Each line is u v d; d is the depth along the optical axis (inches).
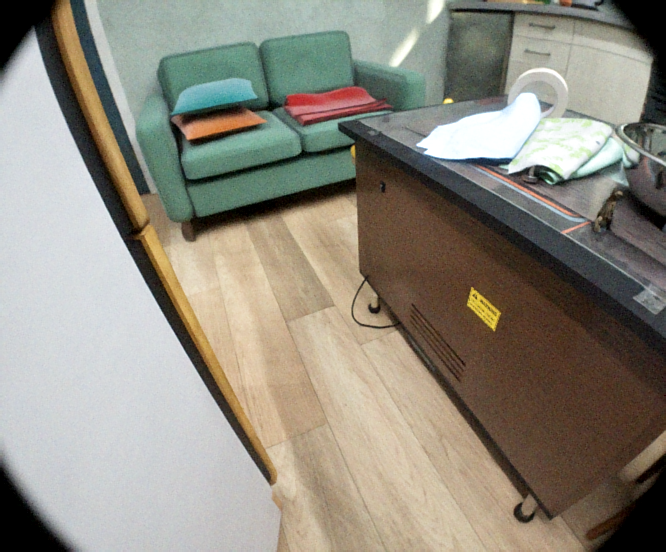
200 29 68.37
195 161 53.66
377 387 37.77
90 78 8.82
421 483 29.56
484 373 24.32
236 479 18.94
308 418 35.52
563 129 23.01
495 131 22.60
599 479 16.03
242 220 69.47
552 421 18.80
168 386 12.79
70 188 8.33
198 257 60.33
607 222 15.08
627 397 13.65
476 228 20.58
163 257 12.89
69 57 7.90
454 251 23.43
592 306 14.46
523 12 67.08
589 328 14.91
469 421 33.73
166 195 55.17
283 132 58.84
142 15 62.35
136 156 78.10
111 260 9.96
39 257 7.34
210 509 15.32
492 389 23.90
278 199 75.59
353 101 68.91
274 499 26.56
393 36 85.15
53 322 7.68
